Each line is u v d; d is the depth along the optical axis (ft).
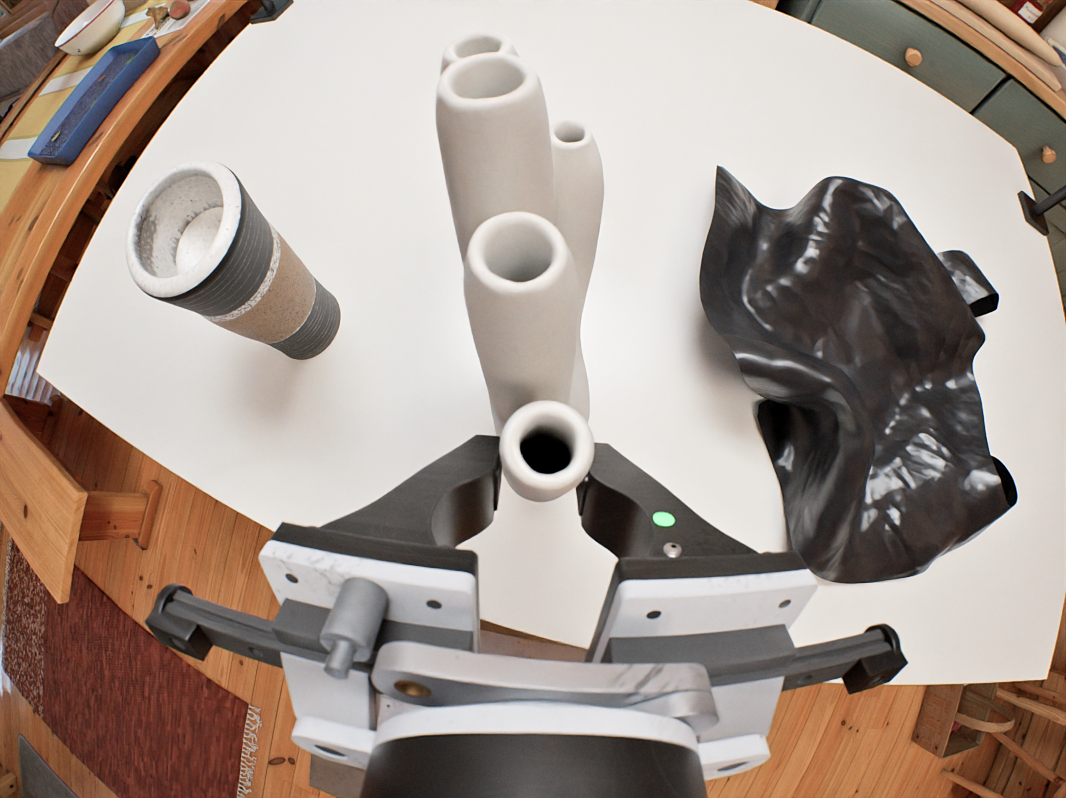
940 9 1.111
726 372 1.003
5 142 1.886
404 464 0.983
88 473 3.553
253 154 1.246
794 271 0.946
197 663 3.068
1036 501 0.844
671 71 1.259
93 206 3.370
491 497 0.411
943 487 0.774
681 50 1.293
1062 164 1.298
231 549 3.345
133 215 0.559
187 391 1.048
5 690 2.761
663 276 1.065
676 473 0.955
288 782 2.769
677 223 1.101
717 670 0.216
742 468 0.949
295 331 0.889
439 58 1.308
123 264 1.181
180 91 5.054
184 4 1.787
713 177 1.138
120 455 3.589
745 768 0.175
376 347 1.050
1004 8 0.905
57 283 3.366
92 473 3.550
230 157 1.255
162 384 1.057
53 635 3.033
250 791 2.707
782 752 2.702
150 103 1.799
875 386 0.961
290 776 2.789
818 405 0.800
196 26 1.812
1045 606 0.744
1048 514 0.825
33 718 2.698
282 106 1.301
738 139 1.176
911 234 0.817
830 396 0.723
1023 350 0.973
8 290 1.390
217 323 0.697
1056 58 0.889
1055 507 0.826
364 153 1.204
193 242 0.710
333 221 1.146
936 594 0.823
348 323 1.068
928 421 0.865
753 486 0.938
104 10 1.701
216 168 0.565
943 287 0.811
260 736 2.895
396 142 1.207
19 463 2.165
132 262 0.532
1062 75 0.970
